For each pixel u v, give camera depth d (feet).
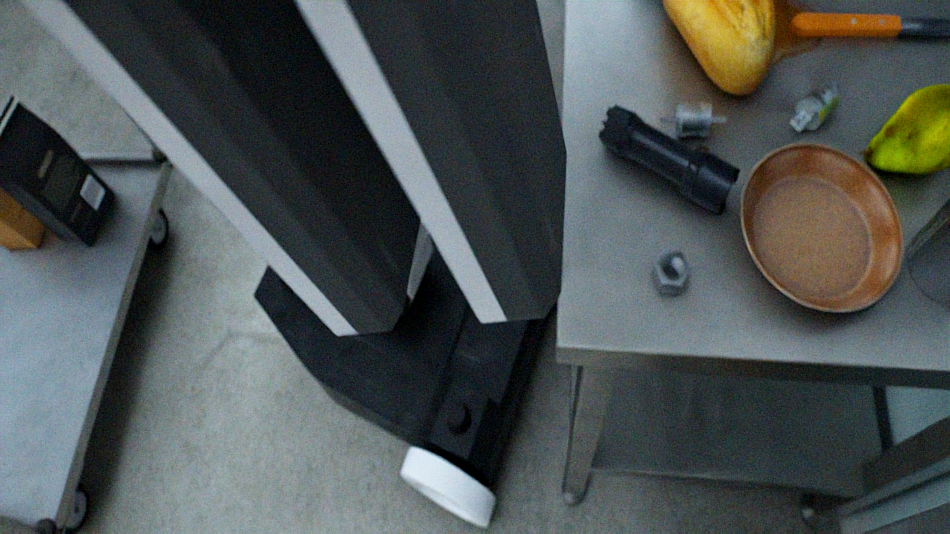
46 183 4.400
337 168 0.186
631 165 2.053
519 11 0.173
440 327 4.114
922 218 1.843
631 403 3.468
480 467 3.670
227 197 0.170
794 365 1.749
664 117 2.050
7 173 4.170
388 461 4.384
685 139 2.063
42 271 4.864
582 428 2.746
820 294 1.784
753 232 1.881
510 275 0.184
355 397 4.008
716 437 3.334
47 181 4.406
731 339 1.785
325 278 0.198
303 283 0.203
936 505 2.860
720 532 3.913
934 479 2.884
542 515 4.105
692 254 1.903
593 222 1.992
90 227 4.859
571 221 2.004
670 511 4.003
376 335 4.155
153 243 5.192
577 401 2.468
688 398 3.434
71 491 4.115
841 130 1.996
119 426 4.771
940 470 2.641
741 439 3.311
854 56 2.099
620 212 1.992
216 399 4.747
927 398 2.966
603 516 4.049
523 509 4.136
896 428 3.233
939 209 1.846
